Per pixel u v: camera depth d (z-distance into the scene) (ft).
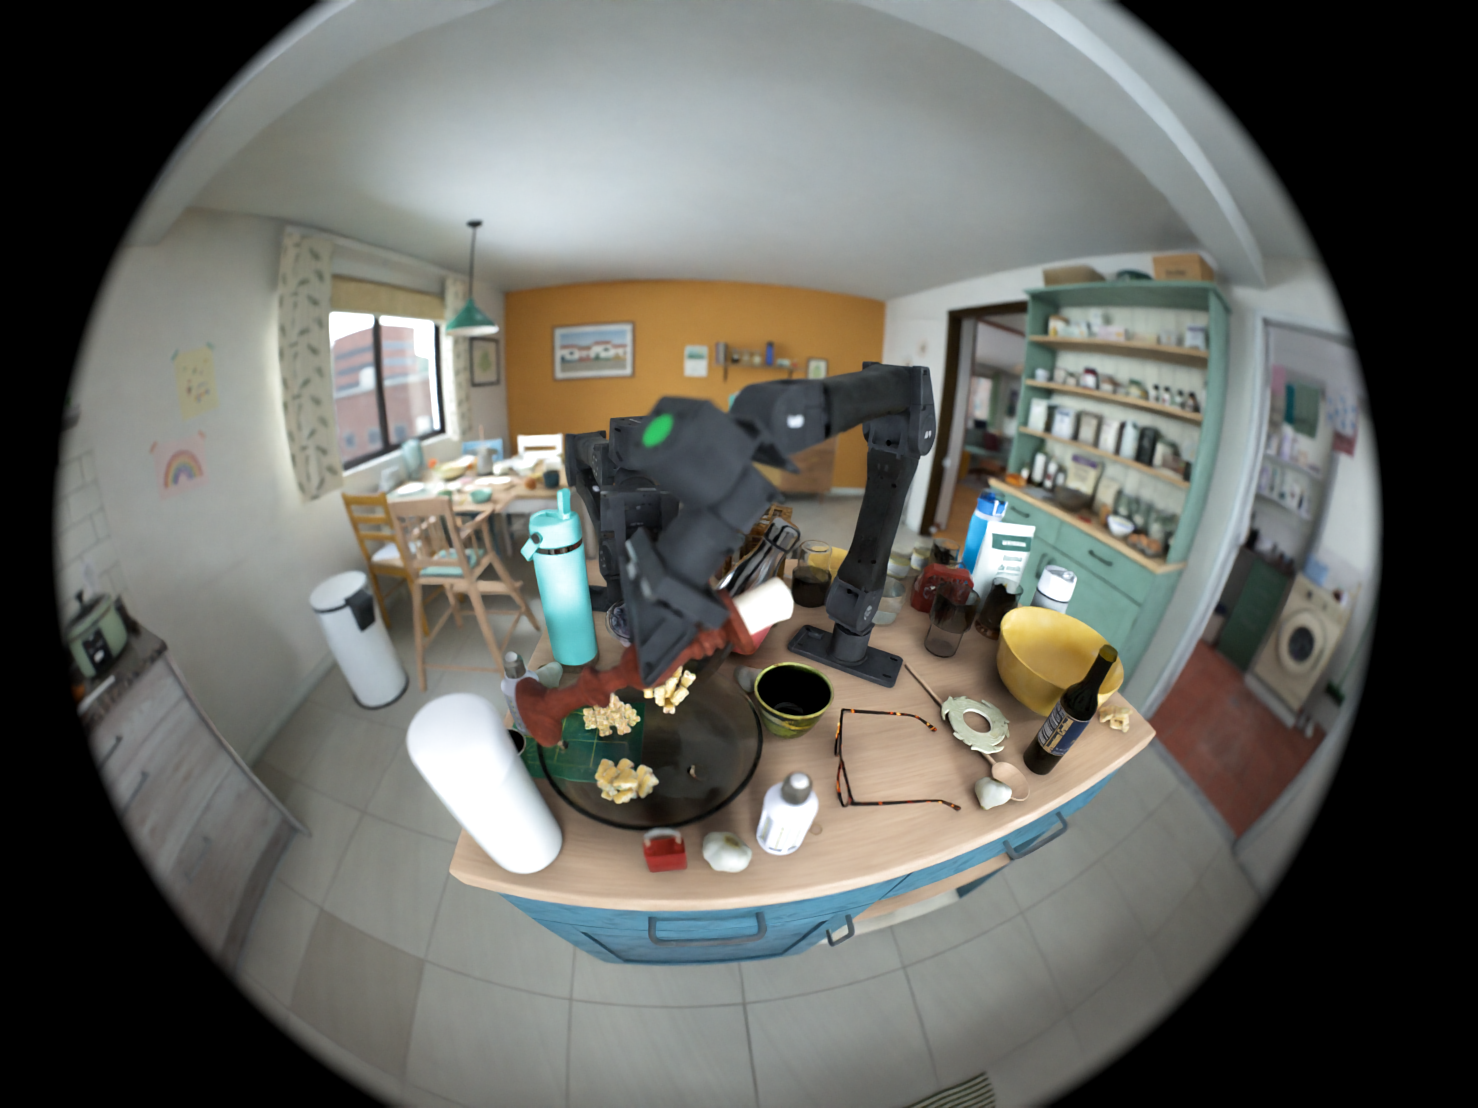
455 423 8.750
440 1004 1.053
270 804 1.640
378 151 2.062
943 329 9.390
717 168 4.382
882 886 1.080
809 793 0.920
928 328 10.126
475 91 1.791
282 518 3.766
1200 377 2.470
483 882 0.794
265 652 3.159
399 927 1.616
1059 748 1.047
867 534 1.679
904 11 0.760
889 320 12.413
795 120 2.971
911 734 1.471
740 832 1.096
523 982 1.585
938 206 4.478
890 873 0.912
